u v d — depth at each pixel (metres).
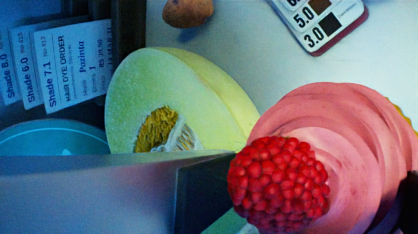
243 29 0.181
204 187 0.051
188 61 0.137
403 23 0.112
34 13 0.246
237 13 0.180
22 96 0.204
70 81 0.223
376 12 0.120
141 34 0.248
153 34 0.246
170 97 0.150
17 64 0.189
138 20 0.238
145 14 0.241
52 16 0.210
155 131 0.180
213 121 0.134
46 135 0.262
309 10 0.140
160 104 0.160
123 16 0.223
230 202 0.067
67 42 0.205
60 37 0.198
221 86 0.134
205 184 0.051
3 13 0.218
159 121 0.169
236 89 0.143
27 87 0.205
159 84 0.153
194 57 0.145
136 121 0.185
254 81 0.191
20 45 0.185
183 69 0.136
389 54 0.123
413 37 0.111
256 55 0.182
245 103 0.140
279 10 0.155
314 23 0.142
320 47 0.148
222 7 0.186
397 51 0.119
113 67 0.250
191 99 0.140
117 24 0.223
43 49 0.190
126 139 0.205
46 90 0.207
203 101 0.134
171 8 0.175
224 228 0.160
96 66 0.239
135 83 0.170
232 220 0.152
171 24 0.191
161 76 0.150
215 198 0.057
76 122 0.279
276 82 0.179
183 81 0.139
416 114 0.122
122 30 0.229
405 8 0.108
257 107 0.197
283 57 0.169
